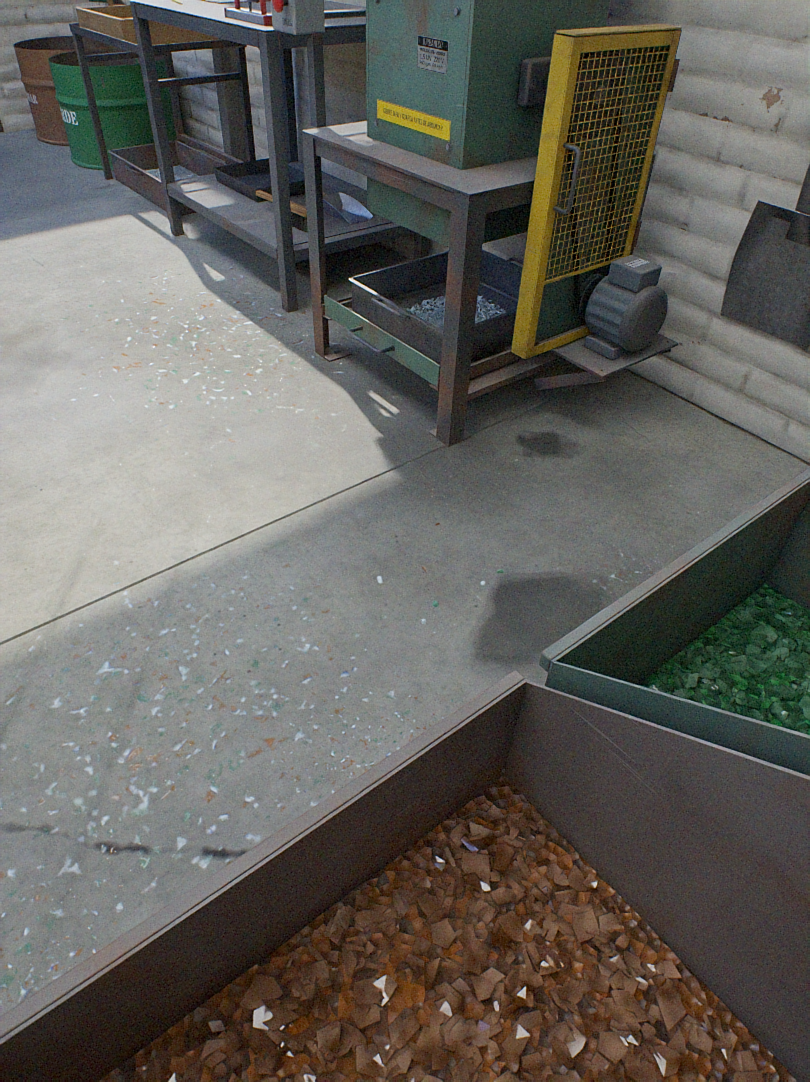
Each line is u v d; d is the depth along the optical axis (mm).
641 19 1658
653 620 934
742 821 580
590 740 709
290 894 683
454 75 1411
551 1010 698
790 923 583
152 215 3016
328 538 1518
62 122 3765
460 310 1539
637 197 1616
